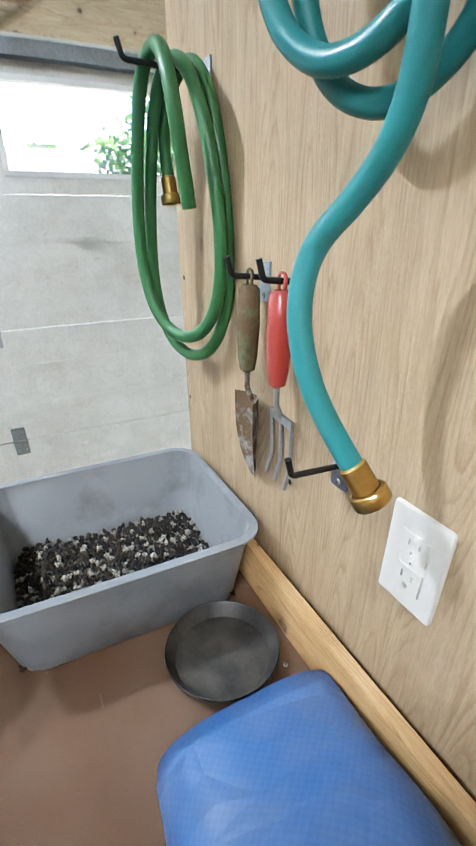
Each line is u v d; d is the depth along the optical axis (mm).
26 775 447
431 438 349
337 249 403
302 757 373
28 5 1413
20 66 1440
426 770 381
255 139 486
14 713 511
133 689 544
